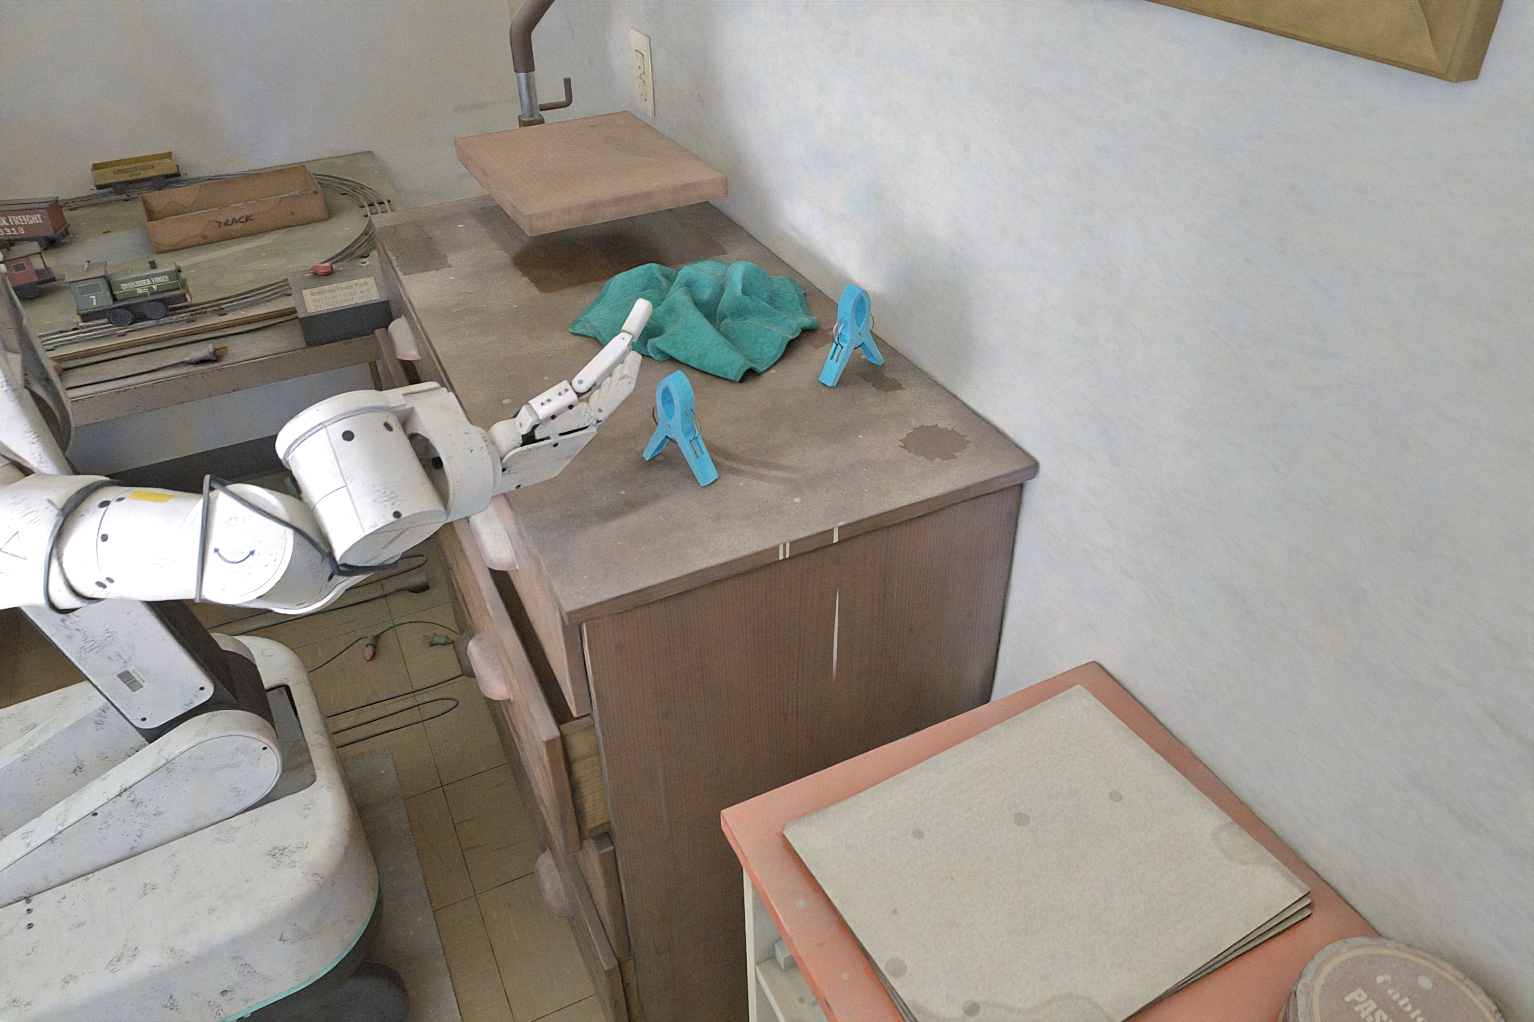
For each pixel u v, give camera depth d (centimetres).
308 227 187.6
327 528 68.2
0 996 106.2
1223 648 79.9
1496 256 53.8
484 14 219.2
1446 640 62.4
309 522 69.9
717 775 100.0
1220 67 66.1
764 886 76.5
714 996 121.6
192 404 234.7
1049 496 95.0
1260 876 75.0
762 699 97.0
